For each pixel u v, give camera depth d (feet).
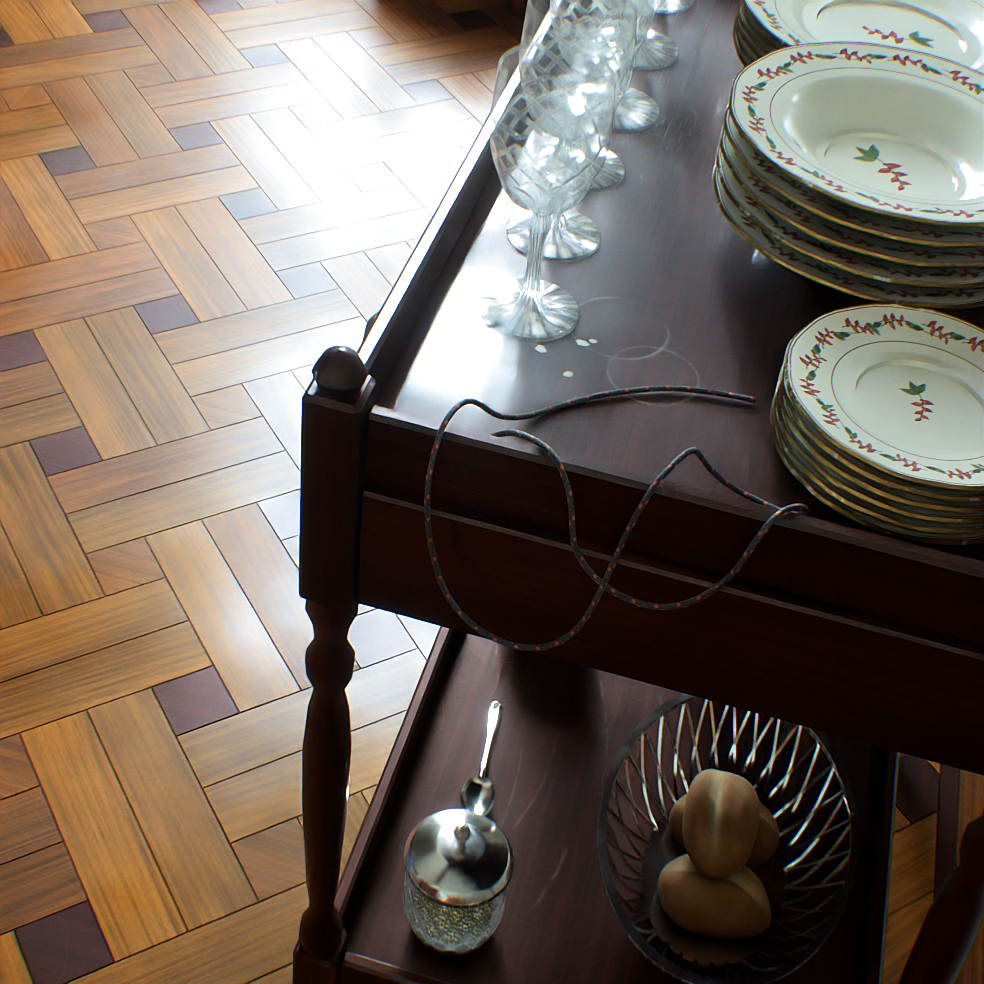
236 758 5.543
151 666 5.824
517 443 2.762
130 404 6.949
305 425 2.788
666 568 2.810
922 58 3.635
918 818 5.625
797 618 2.779
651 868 4.207
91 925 4.989
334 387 2.729
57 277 7.618
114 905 5.051
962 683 2.763
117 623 5.968
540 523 2.847
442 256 3.320
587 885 4.195
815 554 2.693
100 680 5.750
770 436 3.037
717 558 2.783
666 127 3.939
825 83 3.546
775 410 2.960
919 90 3.569
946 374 2.992
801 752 4.613
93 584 6.109
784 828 4.398
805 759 4.594
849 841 4.384
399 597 3.019
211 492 6.569
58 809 5.309
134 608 6.034
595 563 2.832
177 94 9.090
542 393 3.071
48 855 5.168
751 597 2.782
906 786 5.731
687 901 4.010
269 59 9.521
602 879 4.214
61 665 5.786
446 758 4.474
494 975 3.966
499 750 4.513
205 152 8.630
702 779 4.089
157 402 6.977
